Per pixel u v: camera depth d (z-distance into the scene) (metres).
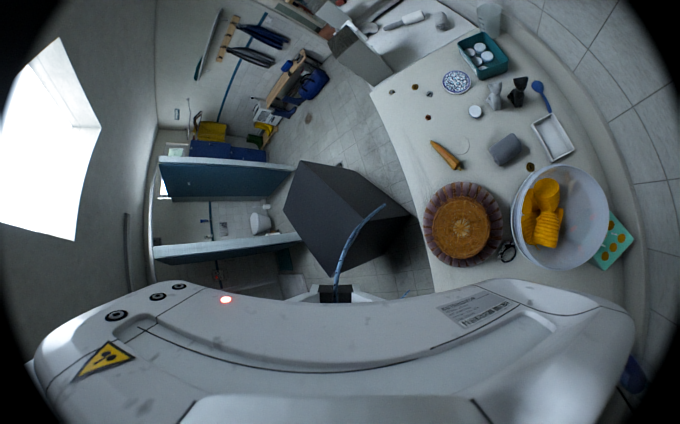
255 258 2.951
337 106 1.979
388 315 0.054
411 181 0.535
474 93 0.350
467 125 0.388
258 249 1.935
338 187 1.153
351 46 0.427
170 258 1.048
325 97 2.132
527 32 0.143
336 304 0.066
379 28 0.581
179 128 2.218
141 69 0.715
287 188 2.816
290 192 1.416
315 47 1.851
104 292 0.467
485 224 0.297
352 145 1.845
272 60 1.781
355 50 0.446
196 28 0.873
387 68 0.549
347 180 1.380
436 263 0.481
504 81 0.274
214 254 1.457
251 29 1.185
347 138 1.889
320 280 2.313
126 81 0.565
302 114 2.517
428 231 0.409
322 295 0.099
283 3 1.478
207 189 1.993
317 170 1.269
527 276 0.277
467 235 0.327
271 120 2.866
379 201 1.292
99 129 0.437
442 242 0.370
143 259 1.409
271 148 3.304
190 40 0.968
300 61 1.832
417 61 0.499
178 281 0.061
